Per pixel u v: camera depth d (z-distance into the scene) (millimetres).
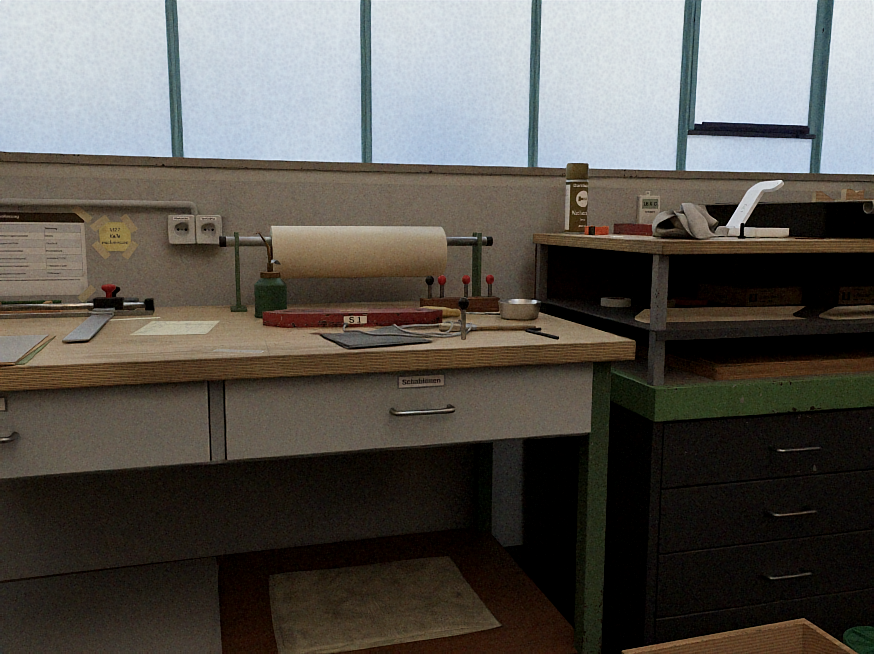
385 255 2019
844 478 1881
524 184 2394
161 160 2093
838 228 2000
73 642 1655
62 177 2001
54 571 2125
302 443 1416
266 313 1710
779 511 1841
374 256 2011
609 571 1929
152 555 2191
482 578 2012
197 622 1733
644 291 2424
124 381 1292
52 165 2030
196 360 1319
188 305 2127
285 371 1363
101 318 1758
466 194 2303
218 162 2134
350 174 2243
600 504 1621
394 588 1943
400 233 2044
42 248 2009
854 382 1836
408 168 2281
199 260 2120
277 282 1833
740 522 1814
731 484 1793
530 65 2378
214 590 1878
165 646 1638
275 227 1976
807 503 1860
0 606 1806
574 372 1550
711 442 1763
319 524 2313
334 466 2302
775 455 1816
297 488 2280
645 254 2408
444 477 2404
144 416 1334
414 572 2017
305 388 1404
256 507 2254
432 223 2286
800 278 2577
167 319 1805
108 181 2032
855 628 1814
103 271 2057
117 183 2038
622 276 2396
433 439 1486
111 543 2156
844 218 1991
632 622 1830
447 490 2413
